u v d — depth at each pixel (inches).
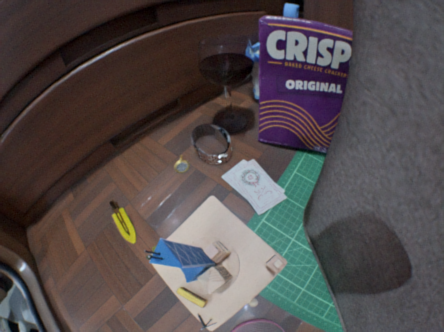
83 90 8.33
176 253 3.85
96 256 8.48
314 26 5.55
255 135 13.18
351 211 4.54
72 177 11.70
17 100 5.29
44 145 8.01
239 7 11.70
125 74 9.73
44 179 9.04
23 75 4.58
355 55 2.84
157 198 10.74
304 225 8.54
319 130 9.83
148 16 8.88
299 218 9.00
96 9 5.49
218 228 7.03
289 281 7.09
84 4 4.73
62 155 9.50
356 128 3.62
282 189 10.13
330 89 7.78
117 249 8.80
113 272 7.93
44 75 6.11
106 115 10.57
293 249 8.05
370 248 3.70
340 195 4.99
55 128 8.15
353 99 3.47
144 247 8.88
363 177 3.79
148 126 14.58
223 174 11.37
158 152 13.10
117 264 8.24
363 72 2.74
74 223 9.88
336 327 4.95
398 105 2.10
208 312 5.37
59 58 6.28
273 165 11.41
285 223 8.95
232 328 6.04
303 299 6.39
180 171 11.70
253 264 6.03
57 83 6.78
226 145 12.08
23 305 6.03
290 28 6.03
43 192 9.37
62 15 4.23
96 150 12.24
